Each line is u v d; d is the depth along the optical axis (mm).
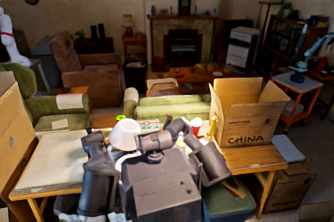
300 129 2986
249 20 4502
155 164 780
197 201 651
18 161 1445
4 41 2657
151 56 4713
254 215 1937
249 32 3930
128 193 708
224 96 1705
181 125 1170
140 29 4651
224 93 1692
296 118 2833
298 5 3689
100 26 4218
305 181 1752
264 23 4279
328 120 3179
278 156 1547
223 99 1720
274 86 1606
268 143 1640
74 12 4278
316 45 2520
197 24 4351
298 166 1767
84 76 2953
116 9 4363
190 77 3306
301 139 2812
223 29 4602
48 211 1817
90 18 4381
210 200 1742
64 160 1441
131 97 2399
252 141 1599
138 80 3550
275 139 1999
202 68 3402
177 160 800
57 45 2805
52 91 3704
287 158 1803
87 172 711
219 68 3622
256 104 1367
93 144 1133
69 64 3042
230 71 3364
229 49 4238
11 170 1369
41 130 2165
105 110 3263
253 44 4065
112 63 3621
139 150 734
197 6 4287
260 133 1563
